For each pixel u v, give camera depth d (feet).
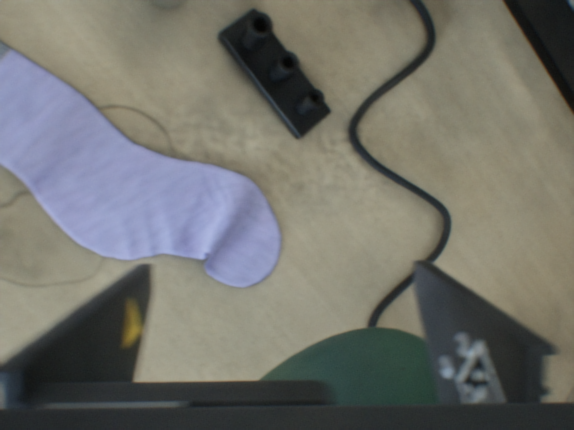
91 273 1.090
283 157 1.221
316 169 1.248
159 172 1.121
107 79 1.095
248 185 1.171
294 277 1.234
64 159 1.049
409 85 1.326
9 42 1.035
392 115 1.312
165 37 1.131
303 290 1.242
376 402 0.671
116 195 1.089
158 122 1.129
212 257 1.079
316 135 1.247
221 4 1.169
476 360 0.341
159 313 1.136
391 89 1.310
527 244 1.453
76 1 1.074
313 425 0.201
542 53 1.651
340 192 1.269
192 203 1.139
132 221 1.105
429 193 1.349
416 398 0.623
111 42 1.096
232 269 1.177
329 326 1.265
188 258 1.154
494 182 1.414
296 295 1.237
